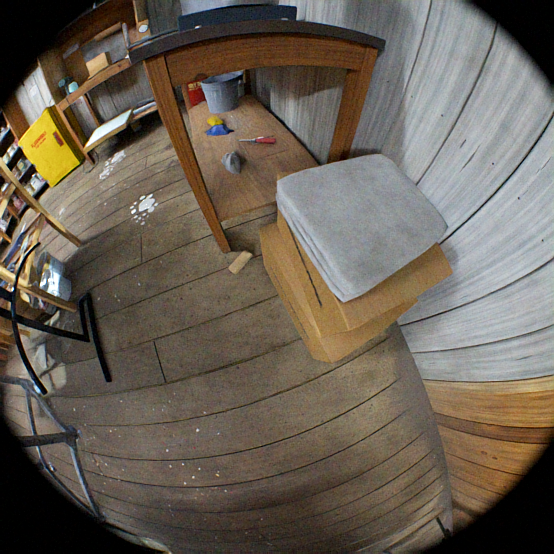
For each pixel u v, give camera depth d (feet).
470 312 1.237
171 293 2.534
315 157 3.000
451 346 1.516
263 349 2.302
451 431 1.401
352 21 0.836
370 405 1.987
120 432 1.534
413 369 2.149
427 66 0.688
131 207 3.182
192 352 2.232
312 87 2.097
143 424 1.701
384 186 1.097
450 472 1.131
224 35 0.556
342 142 1.809
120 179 3.589
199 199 1.757
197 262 2.744
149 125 4.801
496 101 0.403
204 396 2.003
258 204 2.287
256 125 3.107
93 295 2.418
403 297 0.982
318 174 1.109
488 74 0.314
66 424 1.199
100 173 3.801
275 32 0.656
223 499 1.269
